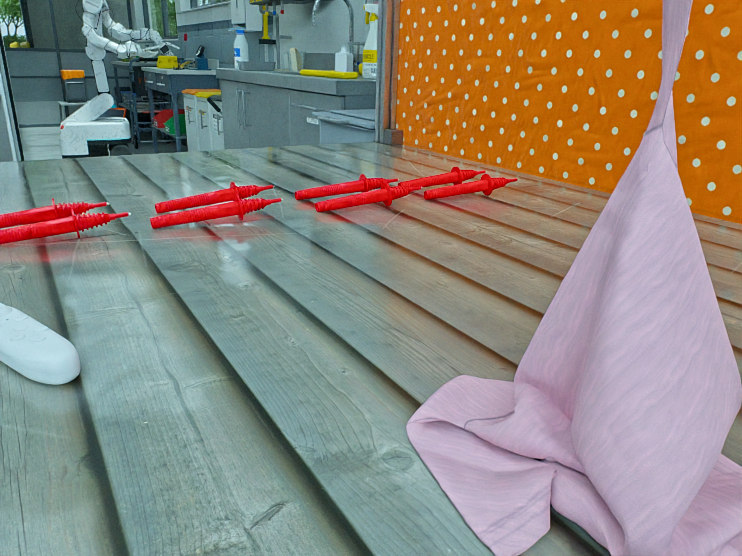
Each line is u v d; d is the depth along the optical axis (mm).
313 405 377
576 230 785
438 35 1337
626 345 258
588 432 267
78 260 626
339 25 3180
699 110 862
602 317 268
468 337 475
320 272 609
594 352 270
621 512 248
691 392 256
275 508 291
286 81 2531
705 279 276
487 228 784
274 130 2795
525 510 280
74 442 336
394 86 1504
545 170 1131
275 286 569
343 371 419
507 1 1144
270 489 303
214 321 492
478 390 387
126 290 551
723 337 284
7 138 3395
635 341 257
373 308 525
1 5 23376
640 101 940
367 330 482
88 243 682
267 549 266
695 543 254
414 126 1472
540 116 1120
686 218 267
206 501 294
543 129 1119
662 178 264
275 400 381
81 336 460
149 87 5673
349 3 2902
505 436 321
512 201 938
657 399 251
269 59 4114
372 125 1795
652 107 924
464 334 480
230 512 287
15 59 7541
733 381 285
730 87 821
